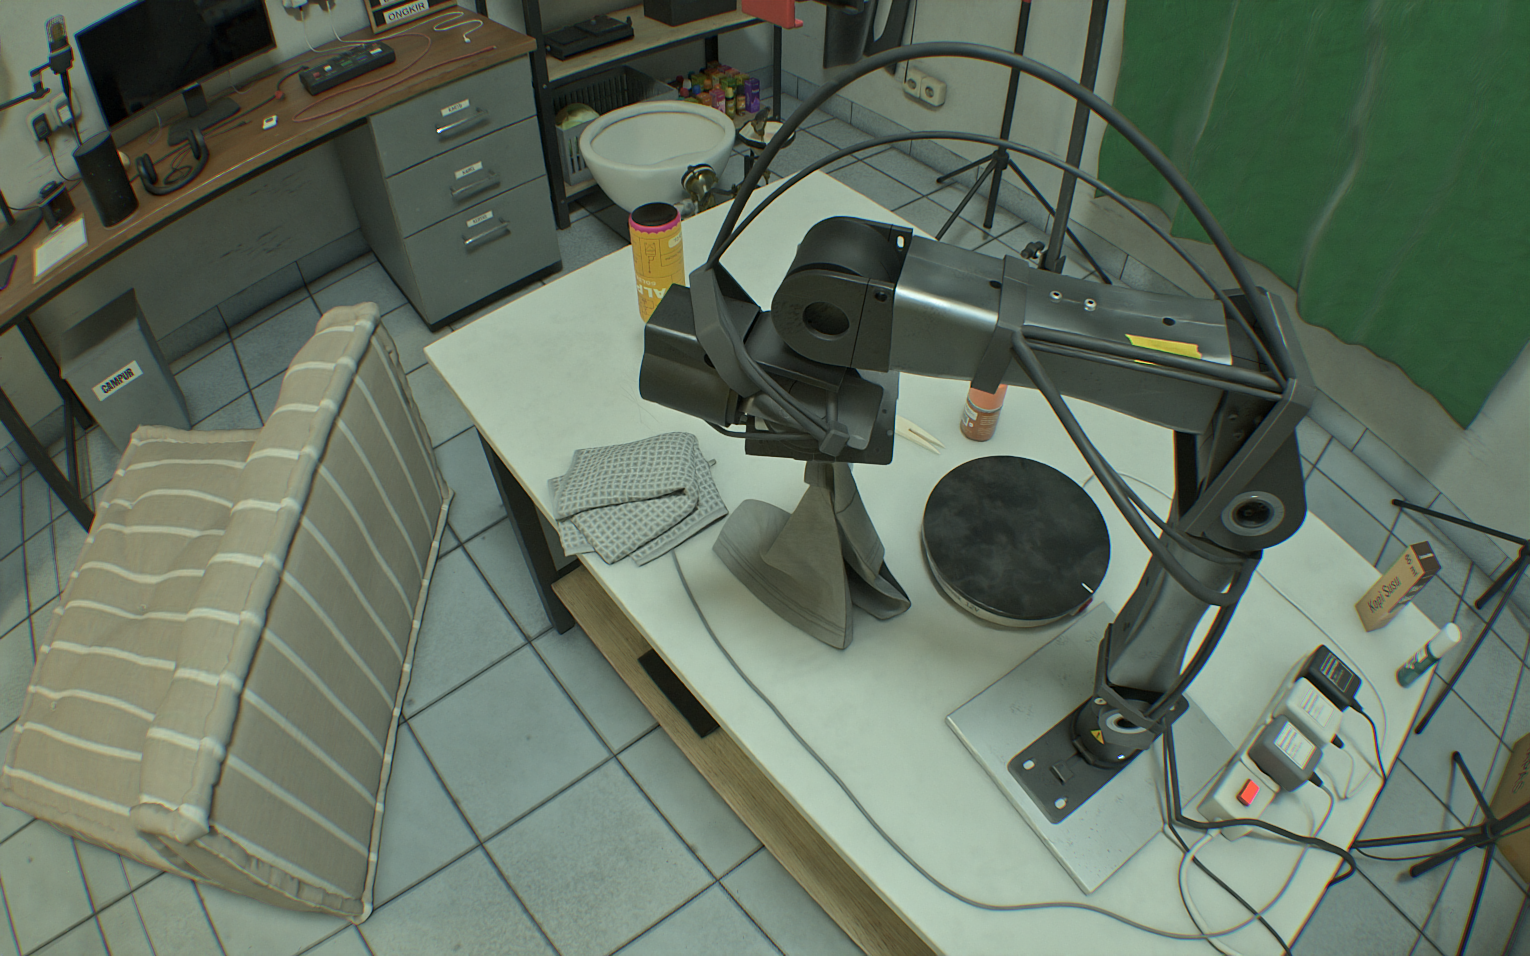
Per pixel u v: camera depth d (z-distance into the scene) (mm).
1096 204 2273
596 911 1253
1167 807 621
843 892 1117
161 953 1093
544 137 2248
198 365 2156
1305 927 1129
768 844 1170
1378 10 1059
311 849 1039
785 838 1175
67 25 1327
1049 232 2484
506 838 1333
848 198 1265
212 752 850
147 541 1403
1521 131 915
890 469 911
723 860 1317
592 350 1039
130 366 1716
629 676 1356
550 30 2397
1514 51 857
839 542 732
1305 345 1894
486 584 1678
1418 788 1268
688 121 2195
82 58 1294
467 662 1561
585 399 983
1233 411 344
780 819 1196
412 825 1336
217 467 1544
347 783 1198
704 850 1329
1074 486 842
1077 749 674
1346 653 731
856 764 697
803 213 1235
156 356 1808
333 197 2269
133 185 1468
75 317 1829
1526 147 922
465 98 1754
